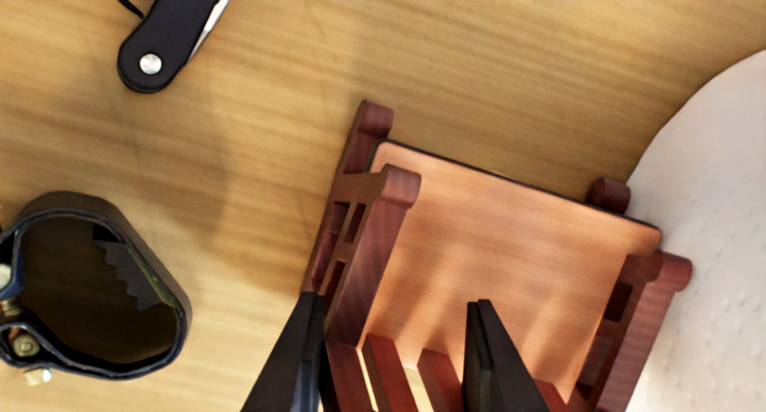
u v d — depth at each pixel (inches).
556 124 10.19
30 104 9.04
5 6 8.97
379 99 9.77
